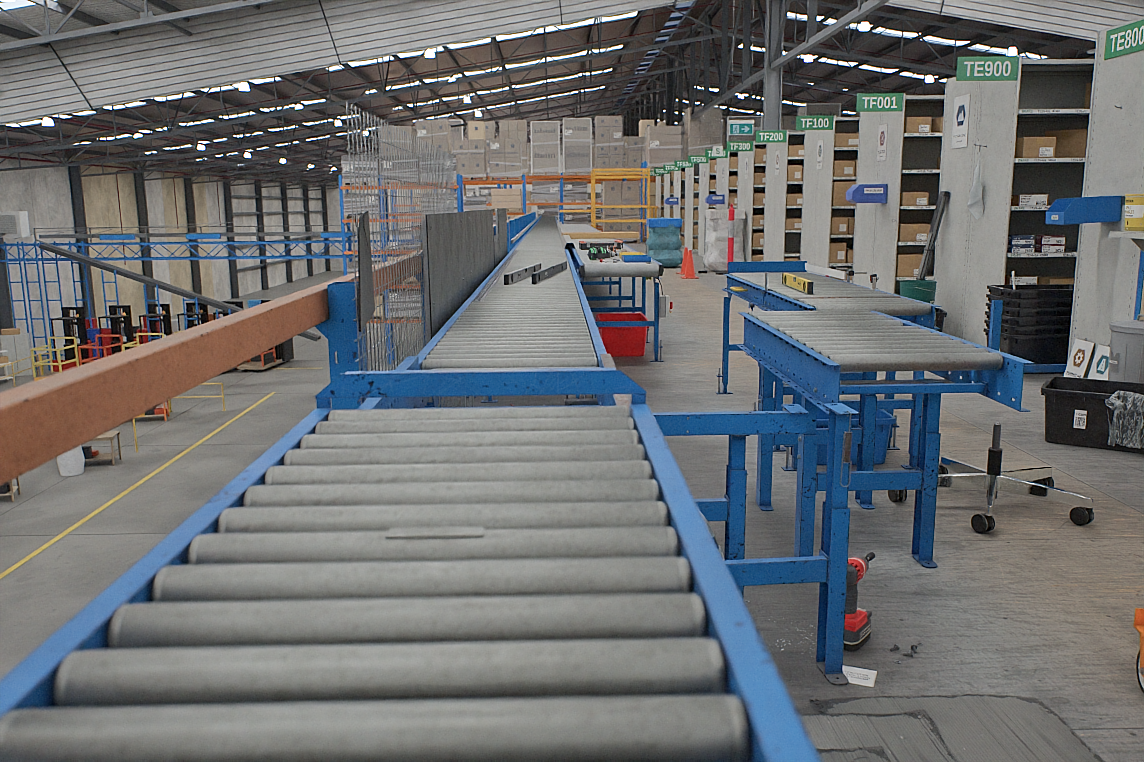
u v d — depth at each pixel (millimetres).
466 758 603
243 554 933
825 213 11657
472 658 695
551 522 1023
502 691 687
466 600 789
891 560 3125
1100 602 2783
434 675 688
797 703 2237
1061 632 2592
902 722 2139
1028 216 7632
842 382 3009
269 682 684
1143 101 5380
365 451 1279
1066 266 7716
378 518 1022
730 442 2665
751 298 5146
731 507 2647
